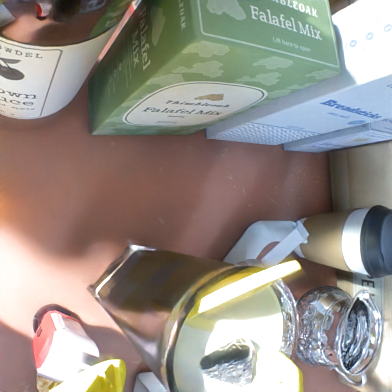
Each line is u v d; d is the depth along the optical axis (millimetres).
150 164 267
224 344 136
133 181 258
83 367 155
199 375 129
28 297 211
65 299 224
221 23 114
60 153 230
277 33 130
